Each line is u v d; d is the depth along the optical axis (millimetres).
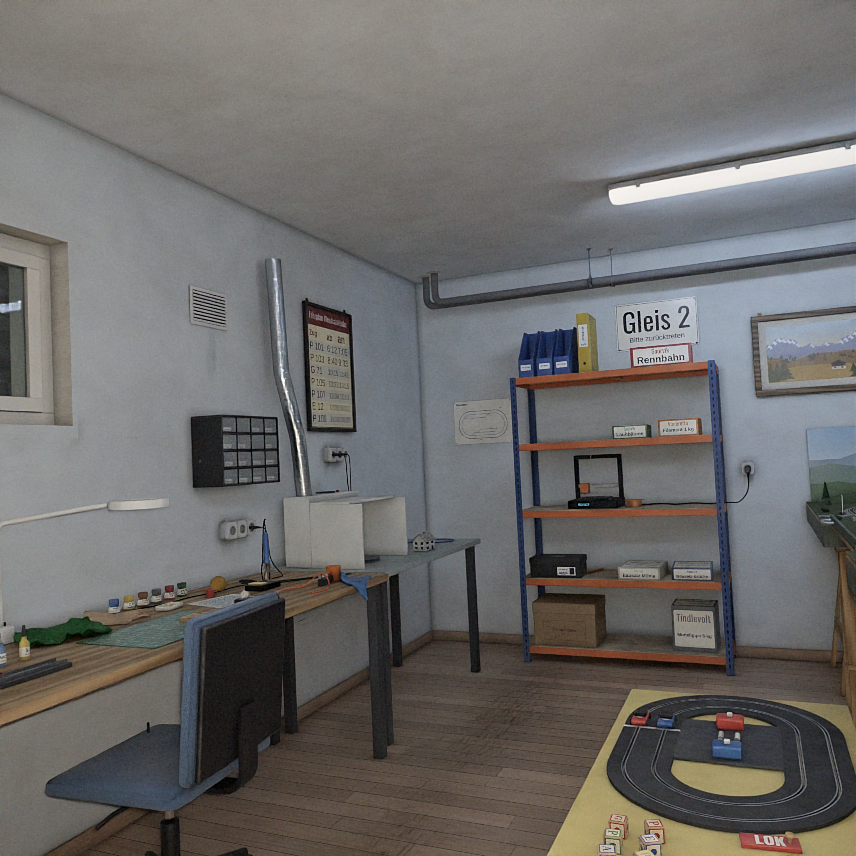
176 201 3169
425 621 5211
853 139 3137
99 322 2756
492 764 3101
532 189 3566
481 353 5192
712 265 4354
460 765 3106
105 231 2807
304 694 3816
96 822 2613
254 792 2942
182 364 3144
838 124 2991
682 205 3910
